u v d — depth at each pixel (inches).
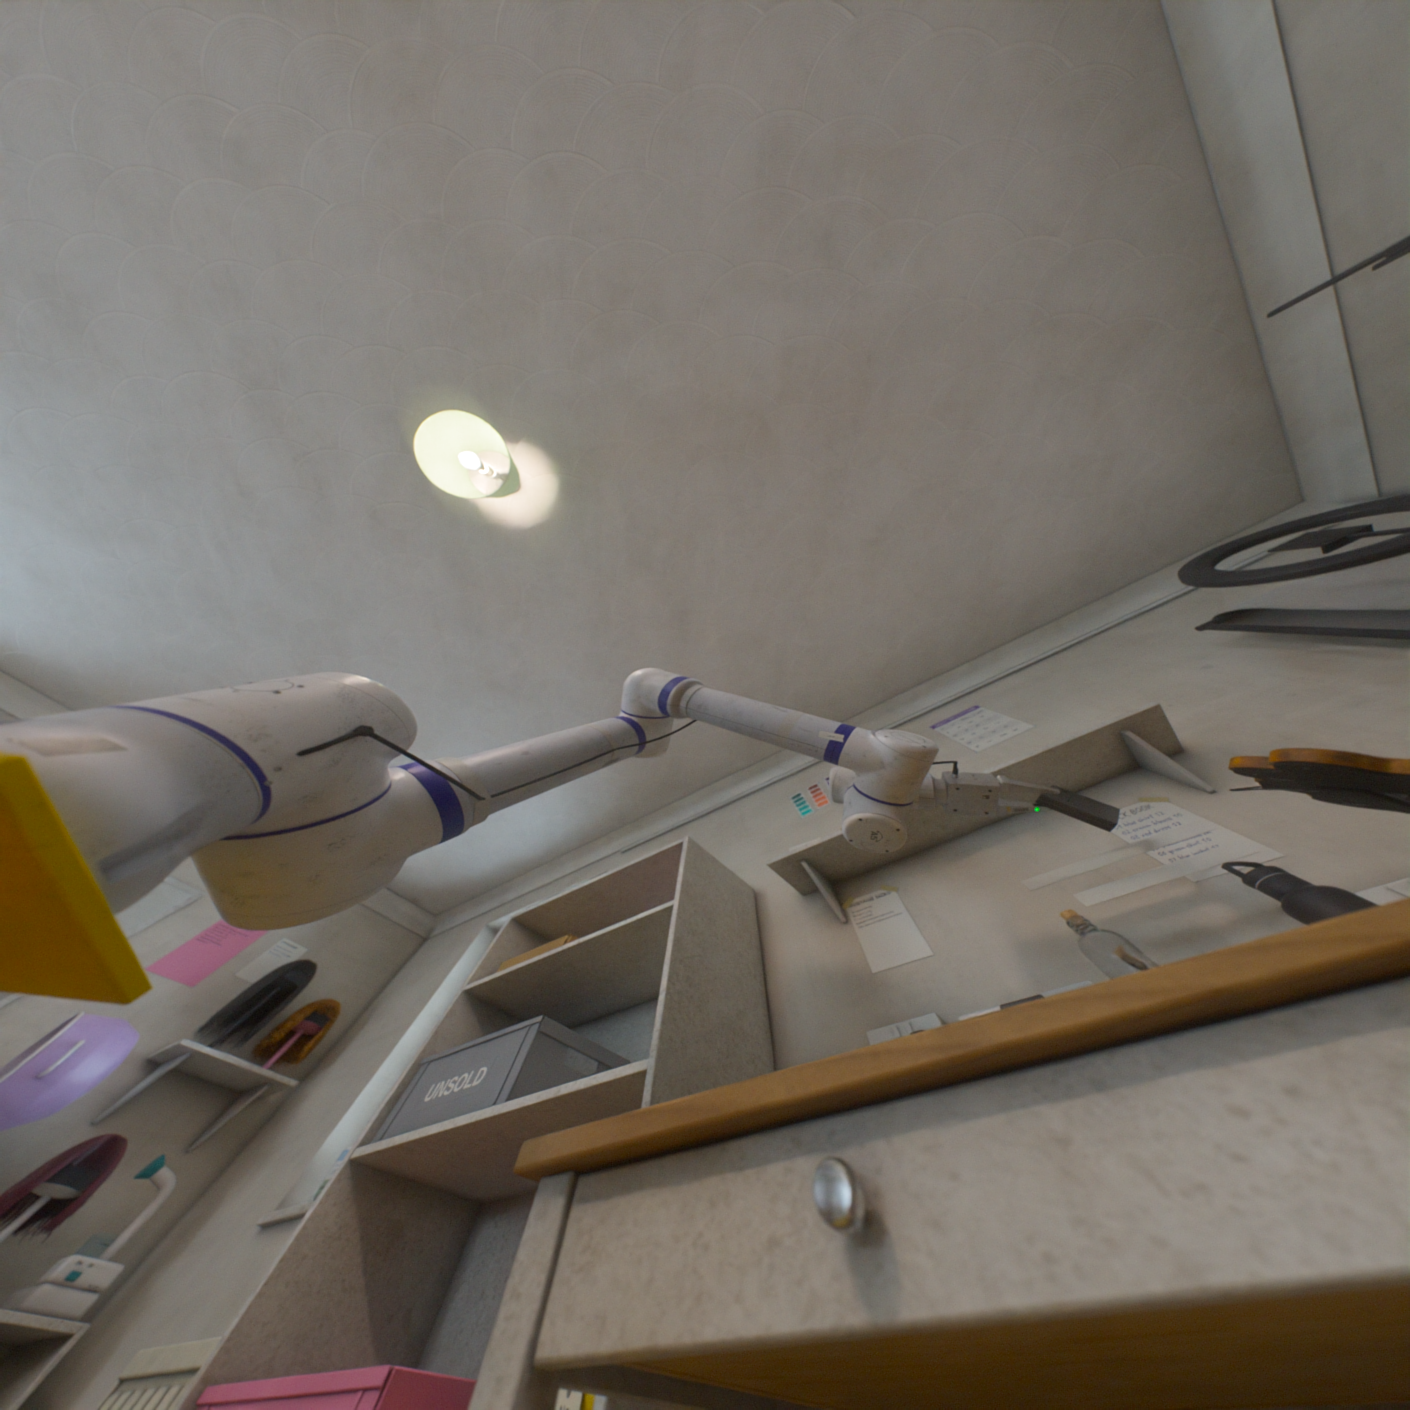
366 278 47.97
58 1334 38.00
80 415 54.27
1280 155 41.16
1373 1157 6.81
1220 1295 6.52
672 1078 22.98
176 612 65.68
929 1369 10.62
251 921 15.18
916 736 24.57
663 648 67.15
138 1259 47.95
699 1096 12.61
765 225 45.59
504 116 42.38
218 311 49.46
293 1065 66.80
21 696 71.52
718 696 30.64
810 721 26.64
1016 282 47.33
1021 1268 7.61
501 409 53.32
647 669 34.79
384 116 42.50
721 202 44.86
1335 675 34.66
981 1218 8.34
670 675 33.63
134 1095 53.20
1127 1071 9.06
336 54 40.77
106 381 52.62
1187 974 9.33
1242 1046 8.53
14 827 6.84
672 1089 22.50
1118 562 60.40
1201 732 36.55
